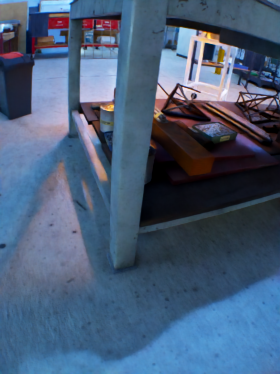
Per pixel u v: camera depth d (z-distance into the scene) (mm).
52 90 2455
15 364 485
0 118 1763
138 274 804
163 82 3160
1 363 474
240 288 780
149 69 455
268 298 744
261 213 1131
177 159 926
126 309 692
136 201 649
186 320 675
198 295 753
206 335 634
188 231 995
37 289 701
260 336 624
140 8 375
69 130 1545
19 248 820
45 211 997
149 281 785
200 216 827
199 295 753
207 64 3257
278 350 576
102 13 555
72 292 715
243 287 784
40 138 1524
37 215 971
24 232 886
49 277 746
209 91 3073
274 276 824
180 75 3767
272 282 801
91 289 735
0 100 1775
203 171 881
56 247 853
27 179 1159
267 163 1067
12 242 836
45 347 550
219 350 592
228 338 624
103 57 4752
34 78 2920
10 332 561
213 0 404
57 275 758
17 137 1513
